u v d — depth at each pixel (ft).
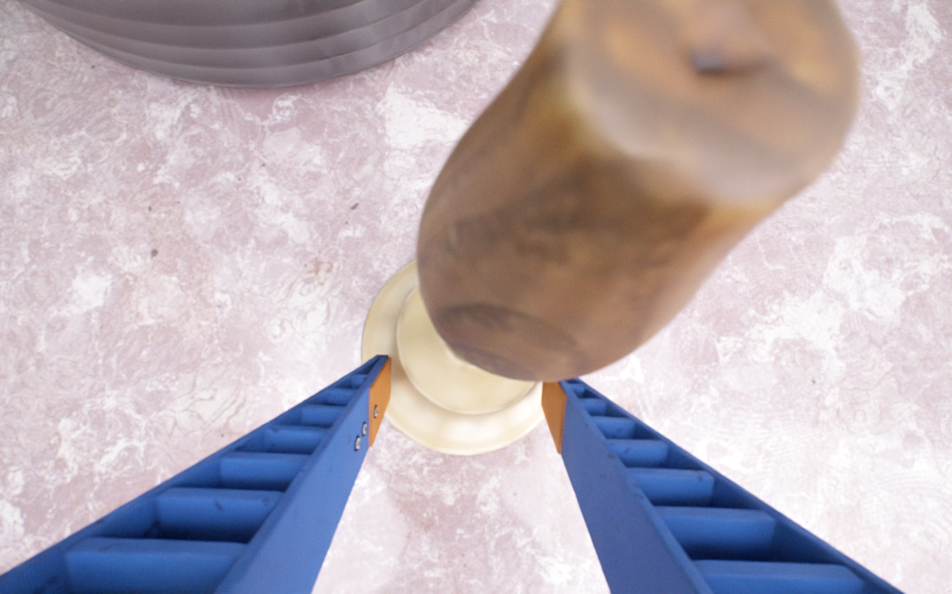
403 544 0.517
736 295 0.601
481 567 0.518
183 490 0.216
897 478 0.569
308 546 0.236
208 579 0.176
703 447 0.560
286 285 0.565
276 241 0.574
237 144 0.596
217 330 0.549
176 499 0.211
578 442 0.335
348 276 0.572
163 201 0.575
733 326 0.593
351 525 0.517
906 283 0.621
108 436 0.519
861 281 0.617
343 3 0.453
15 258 0.549
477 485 0.535
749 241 0.617
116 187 0.574
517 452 0.545
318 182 0.593
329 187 0.593
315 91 0.617
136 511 0.201
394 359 0.465
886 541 0.553
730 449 0.562
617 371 0.571
